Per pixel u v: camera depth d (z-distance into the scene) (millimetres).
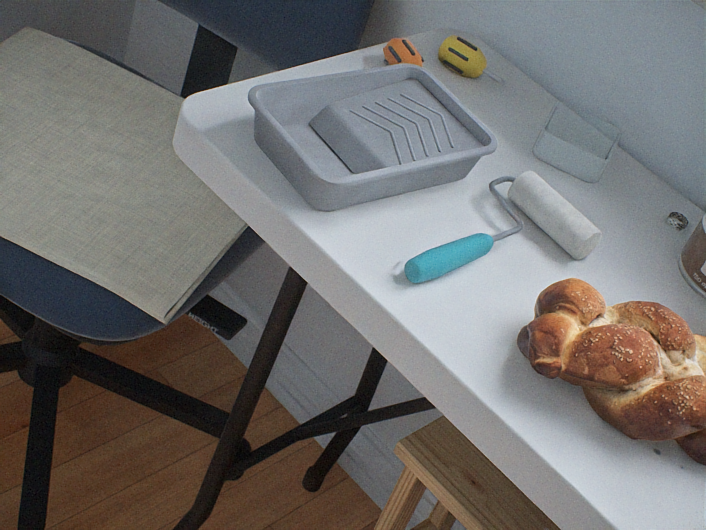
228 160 1151
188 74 1752
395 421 1826
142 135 1591
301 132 1215
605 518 957
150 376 1946
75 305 1362
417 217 1173
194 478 1824
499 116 1359
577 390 1057
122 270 1395
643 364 1009
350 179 1100
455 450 1409
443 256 1100
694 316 1189
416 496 1454
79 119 1576
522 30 1460
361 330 1089
